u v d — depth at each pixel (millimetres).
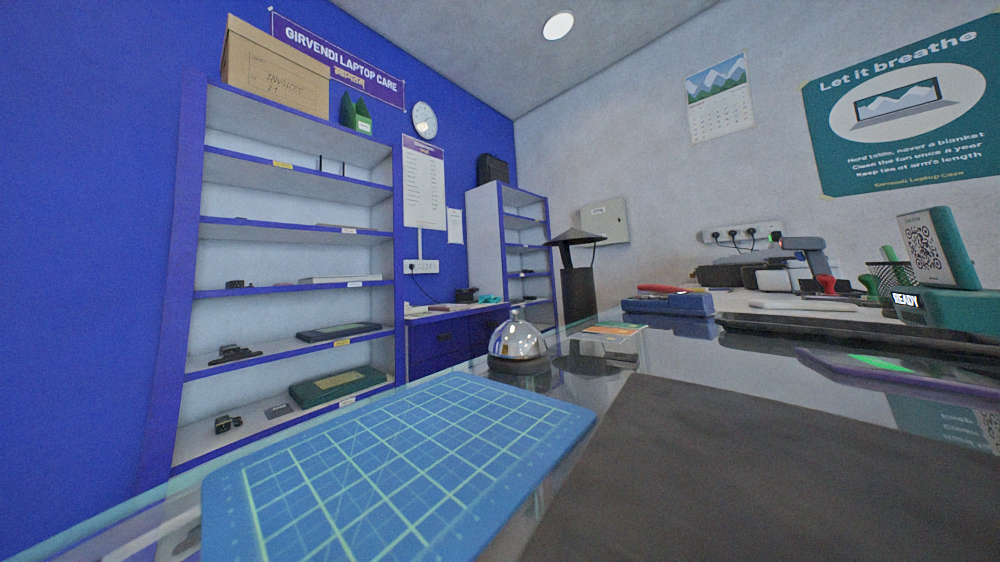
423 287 2077
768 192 1824
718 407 168
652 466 119
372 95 1957
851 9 1701
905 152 1565
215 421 1086
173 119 1242
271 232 1202
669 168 2177
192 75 1002
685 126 2124
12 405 962
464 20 1996
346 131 1388
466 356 1721
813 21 1775
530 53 2326
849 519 103
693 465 120
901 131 1576
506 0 1875
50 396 996
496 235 2229
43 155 1038
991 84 1477
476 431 209
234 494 168
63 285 1026
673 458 124
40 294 1001
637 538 89
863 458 133
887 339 398
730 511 100
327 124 1324
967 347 373
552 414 228
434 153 2313
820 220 1696
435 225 2226
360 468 177
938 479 126
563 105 2848
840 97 1688
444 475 165
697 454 127
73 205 1057
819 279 934
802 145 1754
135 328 1107
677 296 688
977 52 1501
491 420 223
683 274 2084
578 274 1099
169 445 873
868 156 1621
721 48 2021
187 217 946
